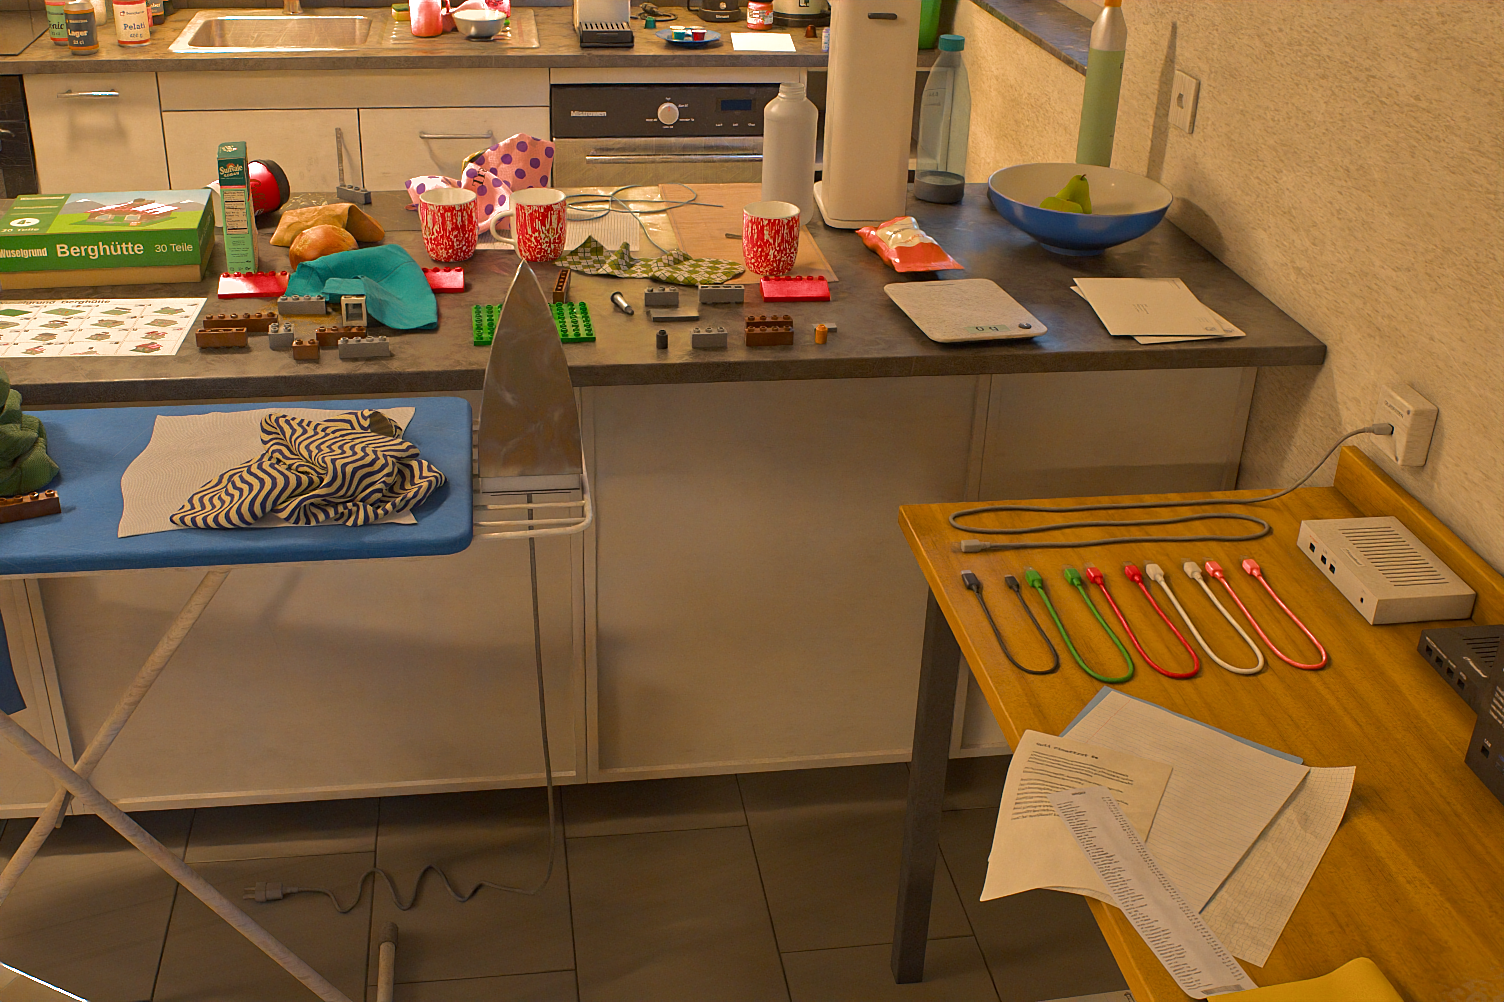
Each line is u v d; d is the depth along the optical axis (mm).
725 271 2355
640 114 3818
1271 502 2071
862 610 2508
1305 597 1854
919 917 2270
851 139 2501
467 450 1859
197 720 2416
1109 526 1997
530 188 2410
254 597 2335
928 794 2168
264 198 2508
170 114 3658
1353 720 1632
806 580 2467
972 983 2333
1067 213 2381
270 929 2382
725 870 2540
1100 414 2411
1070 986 2333
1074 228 2397
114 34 3787
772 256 2342
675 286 2315
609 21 3858
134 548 1627
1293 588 1872
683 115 3835
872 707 2598
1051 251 2518
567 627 2440
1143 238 2596
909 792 2201
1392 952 1328
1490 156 1810
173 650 1915
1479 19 1816
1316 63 2189
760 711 2567
